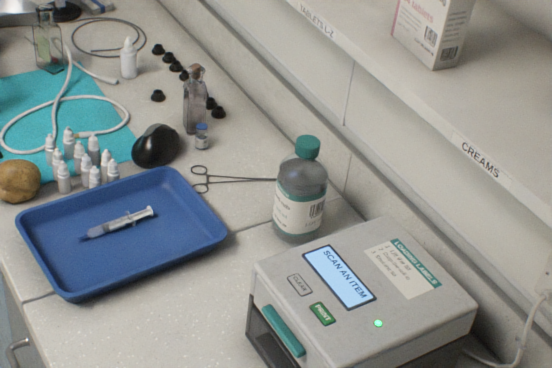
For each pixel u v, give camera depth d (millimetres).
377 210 1360
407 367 1055
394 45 908
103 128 1520
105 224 1299
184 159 1478
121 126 1523
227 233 1339
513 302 1138
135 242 1299
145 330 1169
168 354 1140
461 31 853
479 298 1189
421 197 1204
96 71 1672
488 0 1017
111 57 1716
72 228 1310
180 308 1207
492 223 1081
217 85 1676
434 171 1157
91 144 1403
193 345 1156
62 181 1355
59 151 1362
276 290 1041
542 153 775
